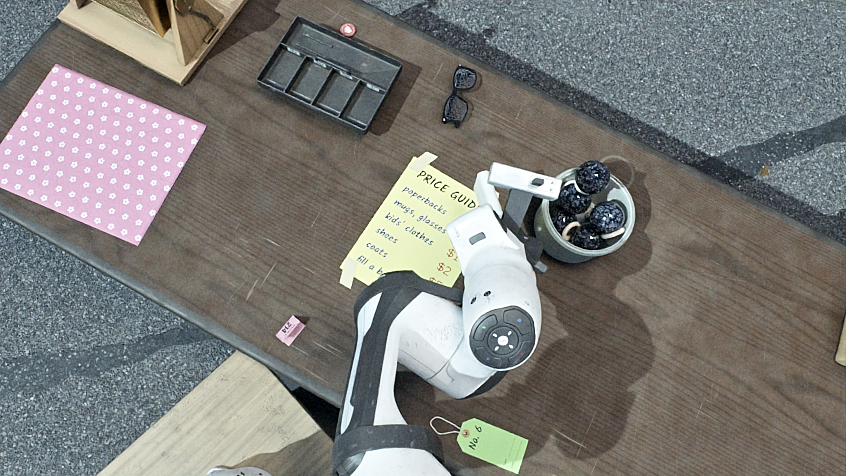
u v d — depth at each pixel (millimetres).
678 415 1003
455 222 684
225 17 1143
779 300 1070
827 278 1087
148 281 1011
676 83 2037
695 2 2135
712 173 1950
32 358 1664
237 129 1098
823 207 1941
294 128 1105
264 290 1019
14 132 1070
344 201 1072
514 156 1117
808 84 2068
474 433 974
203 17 1085
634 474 972
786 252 1096
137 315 1714
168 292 1008
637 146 1138
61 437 1612
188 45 1085
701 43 2088
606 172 941
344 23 1174
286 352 993
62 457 1599
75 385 1651
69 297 1716
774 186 1951
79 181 1052
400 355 623
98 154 1068
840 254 1102
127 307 1718
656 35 2086
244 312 1007
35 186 1043
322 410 1531
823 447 1003
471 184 1096
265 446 1003
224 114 1105
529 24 2067
